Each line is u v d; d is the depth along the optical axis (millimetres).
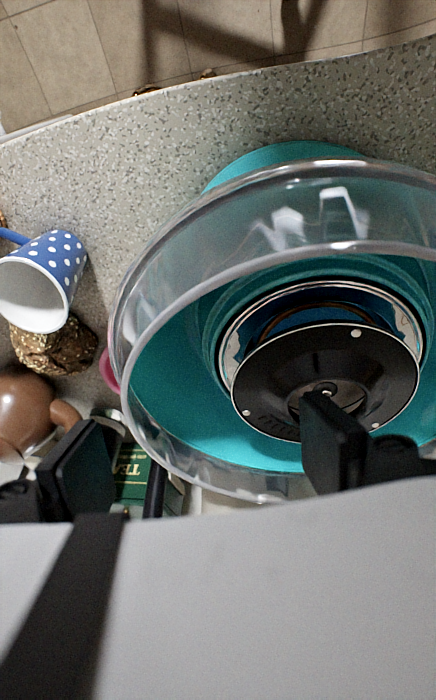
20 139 238
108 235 303
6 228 279
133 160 251
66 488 79
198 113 221
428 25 719
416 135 211
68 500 80
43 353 371
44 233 289
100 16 759
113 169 257
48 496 77
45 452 572
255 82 202
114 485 118
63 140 239
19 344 373
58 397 504
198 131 231
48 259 252
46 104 921
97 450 108
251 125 225
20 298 294
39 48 815
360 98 200
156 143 240
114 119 226
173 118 225
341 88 197
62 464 81
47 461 81
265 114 218
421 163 225
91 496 94
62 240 282
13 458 403
